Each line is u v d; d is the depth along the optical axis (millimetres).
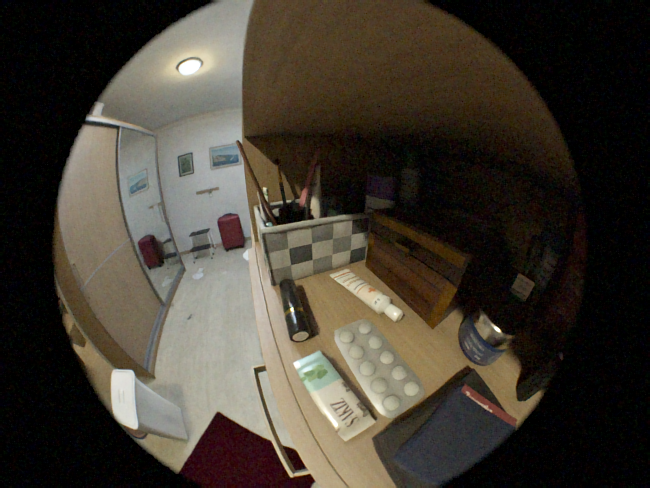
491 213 274
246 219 3146
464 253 94
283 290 169
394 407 69
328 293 190
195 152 2137
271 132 228
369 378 97
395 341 125
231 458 279
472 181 306
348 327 145
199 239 2847
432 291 129
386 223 178
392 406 70
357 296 175
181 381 736
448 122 109
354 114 153
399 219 160
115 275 631
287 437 553
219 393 770
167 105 990
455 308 142
